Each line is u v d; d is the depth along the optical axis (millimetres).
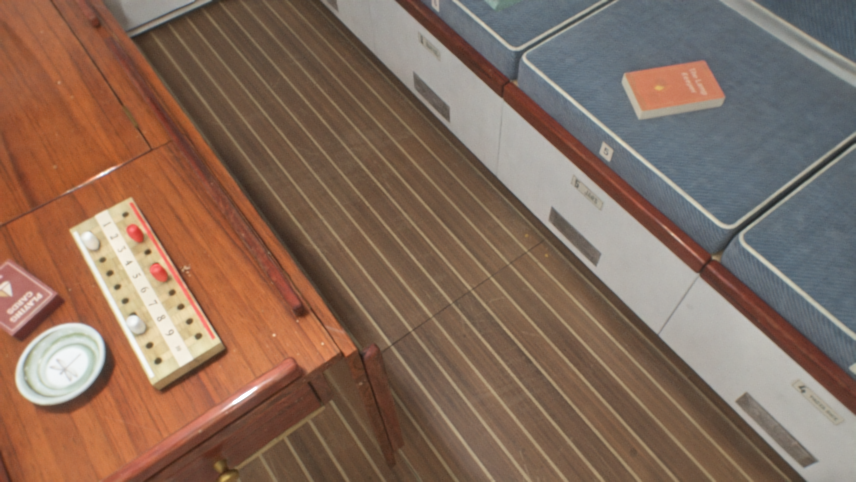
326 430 1434
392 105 1942
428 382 1487
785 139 1243
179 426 688
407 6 1615
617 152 1274
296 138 1881
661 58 1363
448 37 1527
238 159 1843
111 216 802
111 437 683
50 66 977
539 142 1448
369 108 1937
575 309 1576
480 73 1491
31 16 1034
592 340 1533
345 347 754
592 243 1495
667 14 1434
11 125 916
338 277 1637
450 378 1490
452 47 1535
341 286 1623
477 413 1447
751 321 1170
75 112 927
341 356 737
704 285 1235
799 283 1084
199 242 808
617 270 1469
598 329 1548
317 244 1690
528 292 1603
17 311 742
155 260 768
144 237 785
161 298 741
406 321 1568
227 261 793
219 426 675
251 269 787
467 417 1443
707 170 1208
